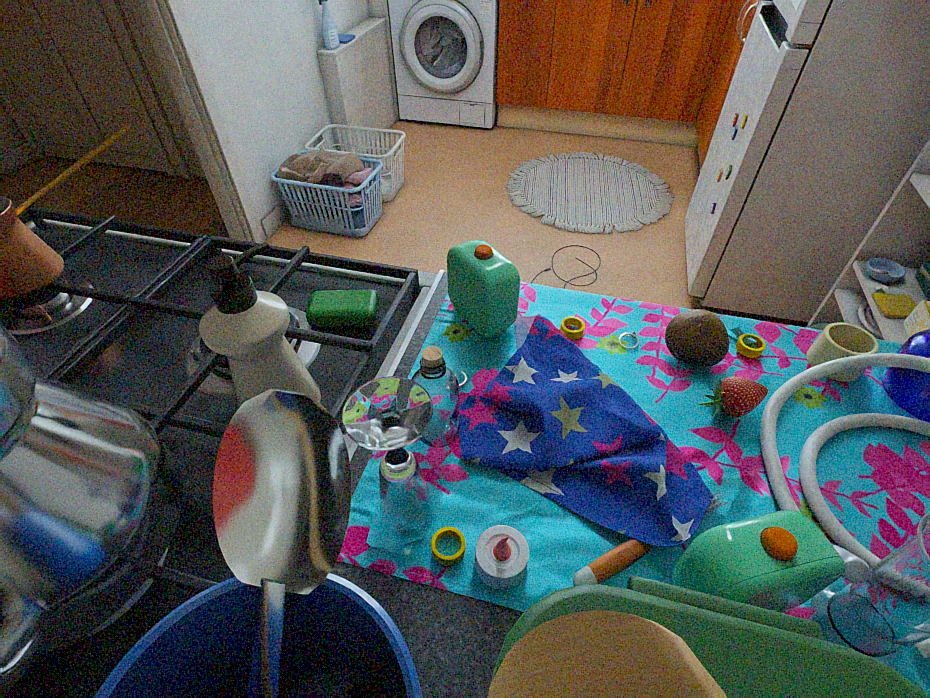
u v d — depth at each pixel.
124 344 0.552
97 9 2.158
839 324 0.495
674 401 0.475
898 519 0.393
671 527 0.369
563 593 0.189
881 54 1.251
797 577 0.284
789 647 0.176
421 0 2.684
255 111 2.065
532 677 0.137
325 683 0.312
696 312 0.492
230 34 1.857
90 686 0.331
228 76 1.886
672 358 0.513
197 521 0.410
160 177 2.699
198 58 1.718
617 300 0.574
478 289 0.494
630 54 2.654
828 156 1.438
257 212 2.197
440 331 0.542
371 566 0.369
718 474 0.421
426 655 0.330
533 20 2.660
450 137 3.039
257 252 0.381
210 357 0.481
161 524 0.336
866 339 0.488
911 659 0.326
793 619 0.186
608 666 0.121
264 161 2.179
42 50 2.388
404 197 2.544
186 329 0.568
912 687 0.168
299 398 0.197
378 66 2.841
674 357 0.514
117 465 0.311
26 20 2.300
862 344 0.493
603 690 0.121
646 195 2.540
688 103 2.743
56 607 0.280
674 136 2.934
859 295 1.532
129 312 0.539
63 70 2.435
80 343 0.506
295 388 0.441
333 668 0.316
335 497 0.207
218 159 1.935
